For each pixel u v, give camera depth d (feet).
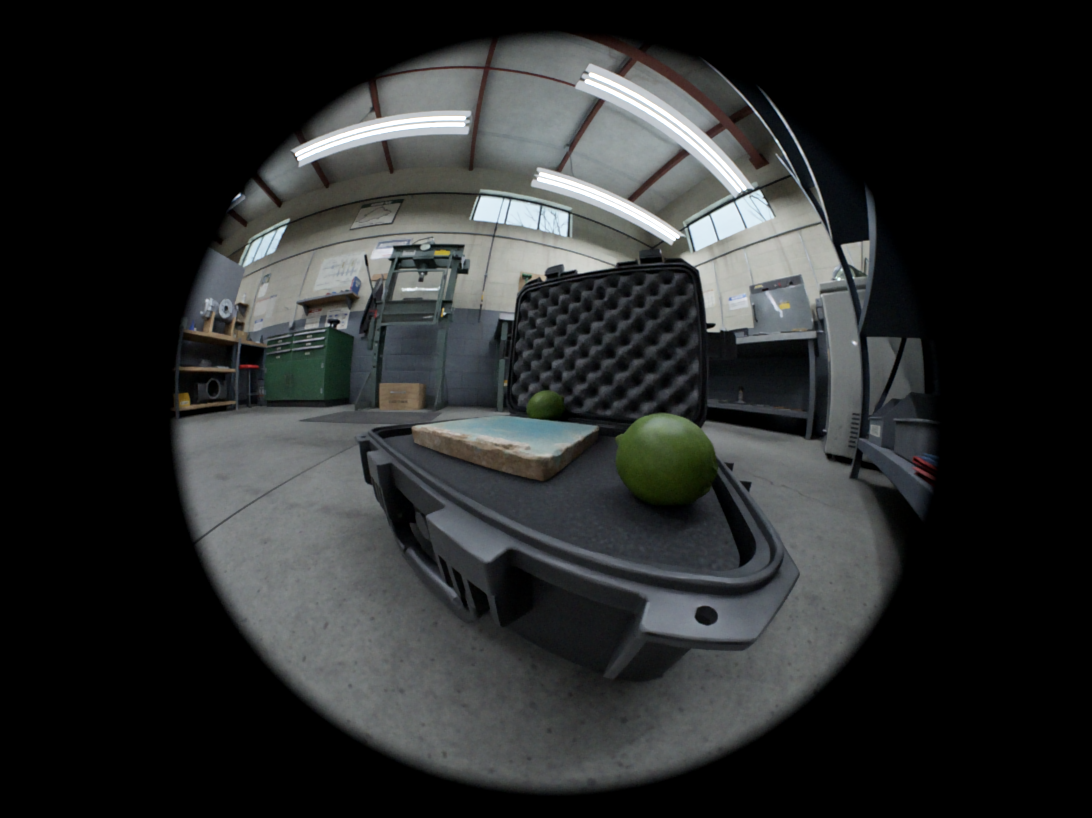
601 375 1.253
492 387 8.152
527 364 1.547
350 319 5.543
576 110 2.590
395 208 5.059
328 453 1.237
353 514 0.653
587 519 0.352
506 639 0.323
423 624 0.302
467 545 0.214
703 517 0.322
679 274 0.941
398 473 0.413
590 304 1.286
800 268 2.984
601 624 0.216
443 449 0.652
